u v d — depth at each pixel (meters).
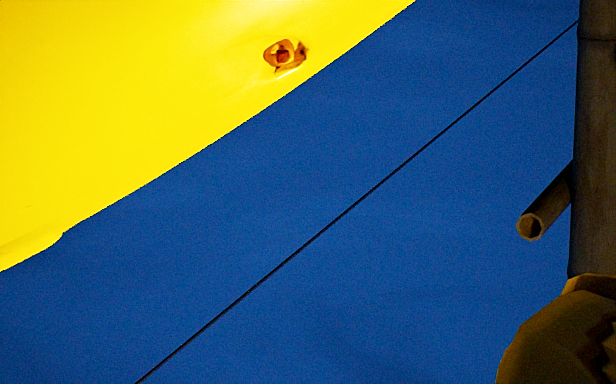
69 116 0.217
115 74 0.216
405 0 0.232
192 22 0.215
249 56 0.223
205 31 0.216
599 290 0.125
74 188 0.228
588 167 2.273
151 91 0.219
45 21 0.210
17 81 0.212
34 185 0.224
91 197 0.233
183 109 0.224
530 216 2.254
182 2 0.213
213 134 0.235
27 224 0.231
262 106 0.237
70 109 0.217
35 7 0.209
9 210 0.226
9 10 0.208
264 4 0.217
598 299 0.124
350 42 0.234
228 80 0.223
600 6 2.200
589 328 0.121
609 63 2.217
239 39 0.219
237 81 0.224
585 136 2.265
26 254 0.243
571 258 2.338
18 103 0.214
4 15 0.208
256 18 0.218
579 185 2.293
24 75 0.212
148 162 0.231
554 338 0.121
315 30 0.224
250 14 0.217
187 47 0.217
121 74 0.216
